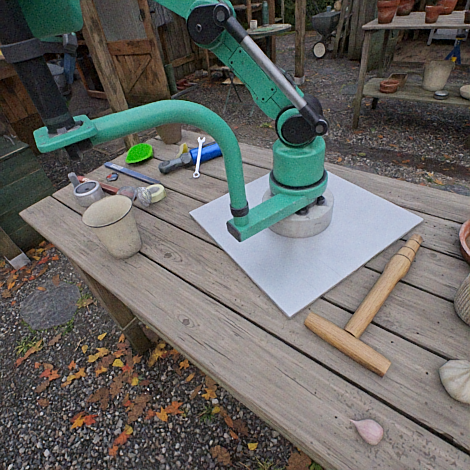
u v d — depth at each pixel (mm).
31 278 1793
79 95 5000
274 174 546
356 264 507
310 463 959
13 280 1808
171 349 1331
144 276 566
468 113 2653
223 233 613
